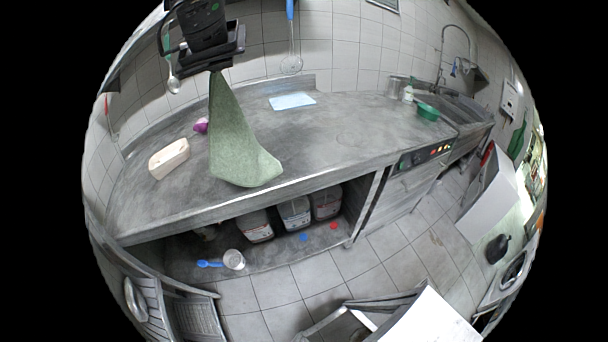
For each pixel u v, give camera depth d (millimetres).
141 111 451
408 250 1039
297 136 496
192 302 588
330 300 841
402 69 977
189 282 655
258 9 425
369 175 565
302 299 850
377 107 732
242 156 303
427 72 1056
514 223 830
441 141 579
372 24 648
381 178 605
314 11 525
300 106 668
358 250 1084
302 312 783
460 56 944
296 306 813
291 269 998
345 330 679
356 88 1000
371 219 809
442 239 1050
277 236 944
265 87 762
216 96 221
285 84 795
